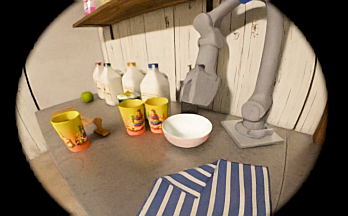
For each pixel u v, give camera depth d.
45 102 0.815
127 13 0.608
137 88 0.613
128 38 0.787
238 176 0.298
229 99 0.569
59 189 0.941
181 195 0.264
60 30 0.747
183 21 0.542
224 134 0.458
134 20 0.698
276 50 0.302
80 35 0.861
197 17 0.399
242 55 0.466
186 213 0.227
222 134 0.458
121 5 0.483
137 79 0.600
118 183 0.294
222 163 0.336
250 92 0.504
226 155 0.366
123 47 0.850
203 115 0.595
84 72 0.968
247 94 0.515
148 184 0.292
